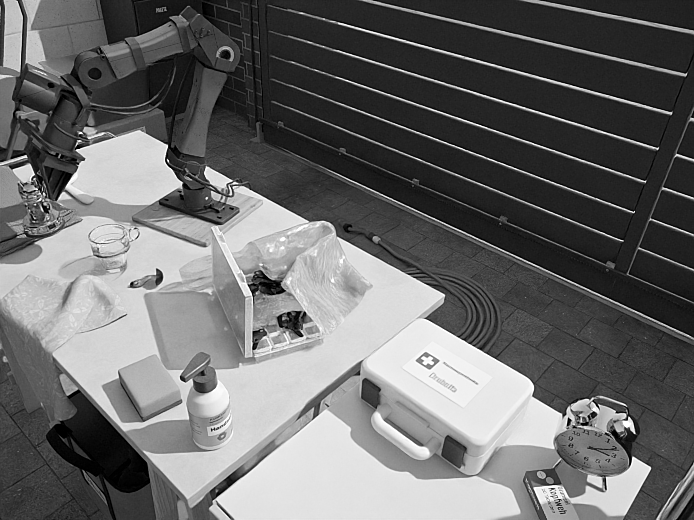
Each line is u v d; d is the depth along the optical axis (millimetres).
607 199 2231
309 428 871
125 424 889
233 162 3331
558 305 2387
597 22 1994
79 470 1563
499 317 2287
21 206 1350
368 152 2988
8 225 1283
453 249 2691
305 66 3341
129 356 1005
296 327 1030
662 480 1737
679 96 1905
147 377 920
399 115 2750
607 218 2263
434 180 2770
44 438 1781
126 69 1118
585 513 775
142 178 1522
